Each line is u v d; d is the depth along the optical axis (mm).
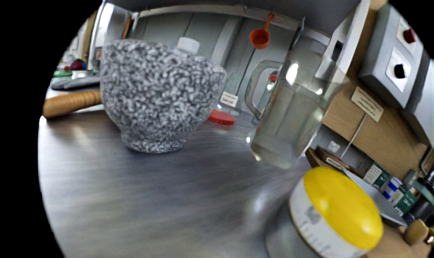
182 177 98
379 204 271
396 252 103
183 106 82
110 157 74
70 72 177
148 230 52
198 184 100
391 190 418
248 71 526
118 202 53
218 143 178
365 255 98
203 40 490
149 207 63
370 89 364
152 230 53
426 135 247
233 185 117
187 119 93
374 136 434
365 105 396
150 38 507
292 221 58
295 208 59
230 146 185
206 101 99
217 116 255
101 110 116
